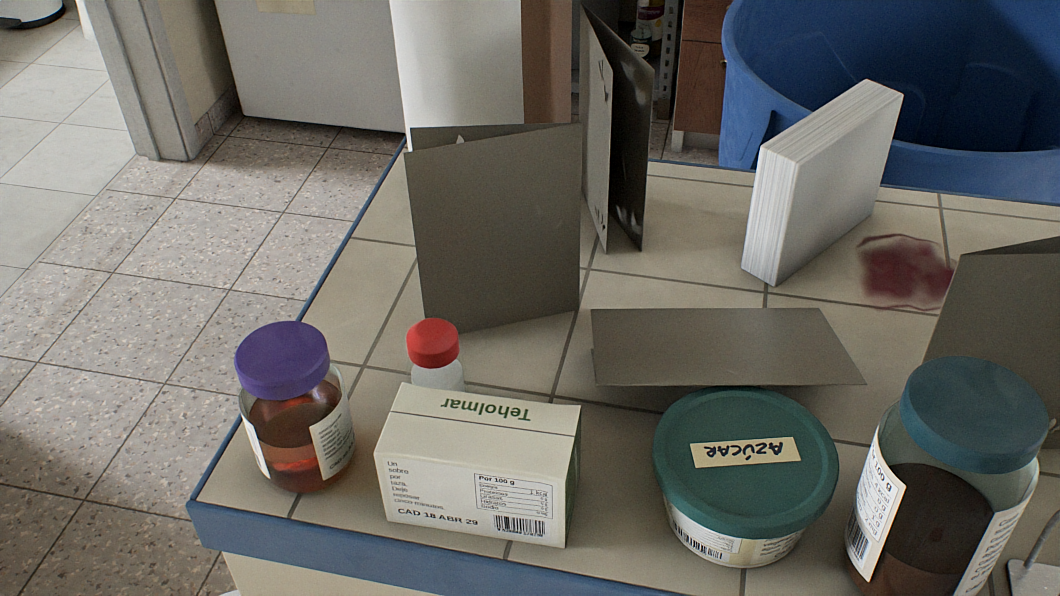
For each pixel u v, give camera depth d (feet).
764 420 2.054
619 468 2.214
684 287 2.672
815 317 2.420
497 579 2.068
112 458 6.120
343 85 8.413
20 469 6.071
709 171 3.082
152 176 8.442
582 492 2.167
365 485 2.194
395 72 8.203
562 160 2.277
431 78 2.671
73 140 8.902
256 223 7.908
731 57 4.568
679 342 2.298
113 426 6.318
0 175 8.504
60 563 5.557
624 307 2.617
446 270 2.399
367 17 7.914
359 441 2.290
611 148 2.777
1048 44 5.212
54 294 7.305
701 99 8.075
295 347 2.016
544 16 3.835
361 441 2.290
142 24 7.725
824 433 2.015
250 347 2.019
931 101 5.834
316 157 8.608
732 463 1.968
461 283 2.440
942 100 5.798
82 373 6.682
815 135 2.484
